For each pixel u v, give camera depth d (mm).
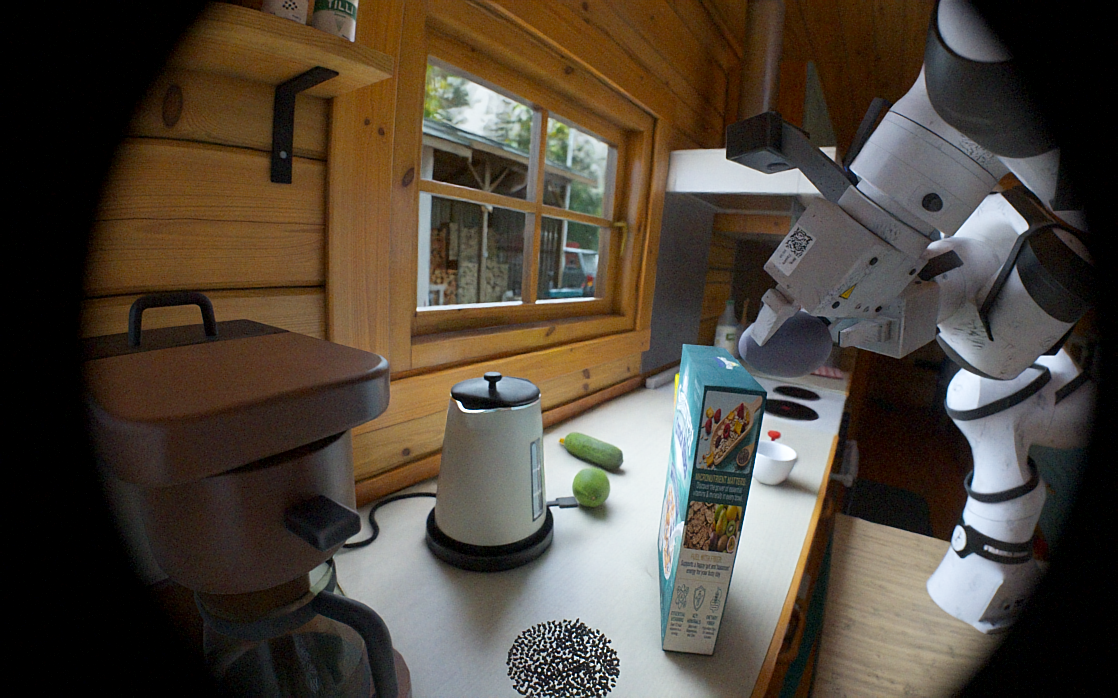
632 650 445
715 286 1957
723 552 415
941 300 408
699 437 398
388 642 276
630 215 1254
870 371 3357
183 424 178
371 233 593
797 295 315
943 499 2593
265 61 389
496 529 549
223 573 217
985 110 151
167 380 218
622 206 1264
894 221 277
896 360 4691
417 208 721
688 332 1750
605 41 946
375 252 603
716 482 403
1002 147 163
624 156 1231
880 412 4391
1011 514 537
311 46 367
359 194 567
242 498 216
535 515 583
